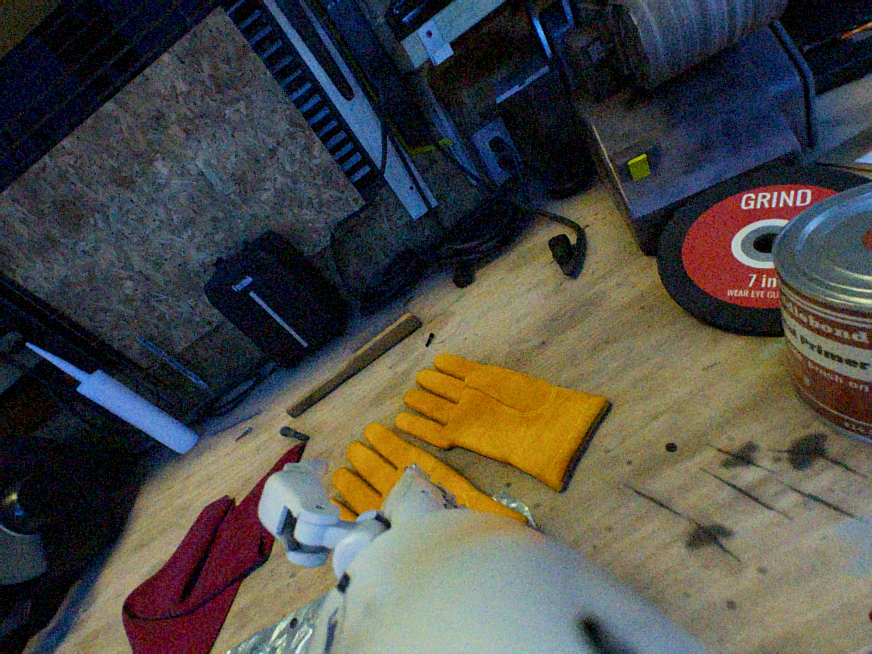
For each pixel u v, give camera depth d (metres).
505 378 0.431
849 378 0.226
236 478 0.639
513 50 0.748
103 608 0.585
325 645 0.086
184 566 0.511
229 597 0.456
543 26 0.618
